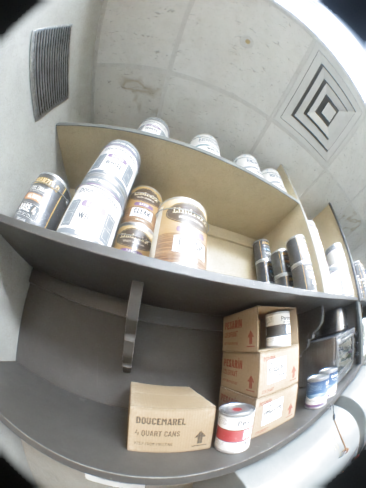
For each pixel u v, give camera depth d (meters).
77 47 0.280
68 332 0.509
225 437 0.237
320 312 0.560
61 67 0.282
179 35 0.378
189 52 0.454
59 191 0.409
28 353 0.389
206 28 0.334
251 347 0.425
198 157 0.605
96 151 0.595
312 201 1.047
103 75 0.532
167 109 0.725
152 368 0.554
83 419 0.263
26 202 0.317
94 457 0.129
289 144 0.748
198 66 0.512
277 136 0.734
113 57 0.455
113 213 0.414
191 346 0.637
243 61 0.445
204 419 0.284
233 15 0.242
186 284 0.383
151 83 0.601
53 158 0.536
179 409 0.287
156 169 0.672
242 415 0.257
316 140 0.650
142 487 0.215
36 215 0.332
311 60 0.276
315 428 0.219
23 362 0.356
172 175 0.693
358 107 0.289
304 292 0.425
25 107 0.239
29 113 0.274
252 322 0.458
